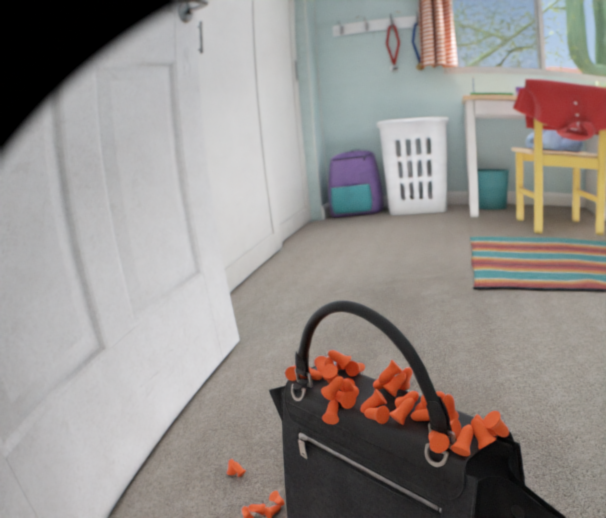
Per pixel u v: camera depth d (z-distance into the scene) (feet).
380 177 8.757
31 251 1.529
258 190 5.742
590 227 7.282
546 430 2.840
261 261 6.135
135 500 2.555
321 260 6.053
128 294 2.460
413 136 7.268
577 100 5.216
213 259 3.401
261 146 5.555
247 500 2.505
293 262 6.147
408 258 5.764
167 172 2.518
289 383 1.865
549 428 2.854
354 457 1.767
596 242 6.274
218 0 3.097
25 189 1.337
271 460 2.752
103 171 1.879
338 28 6.359
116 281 2.276
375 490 1.756
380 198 8.483
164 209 2.608
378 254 6.028
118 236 2.226
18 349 1.597
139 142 2.107
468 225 7.266
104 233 2.058
